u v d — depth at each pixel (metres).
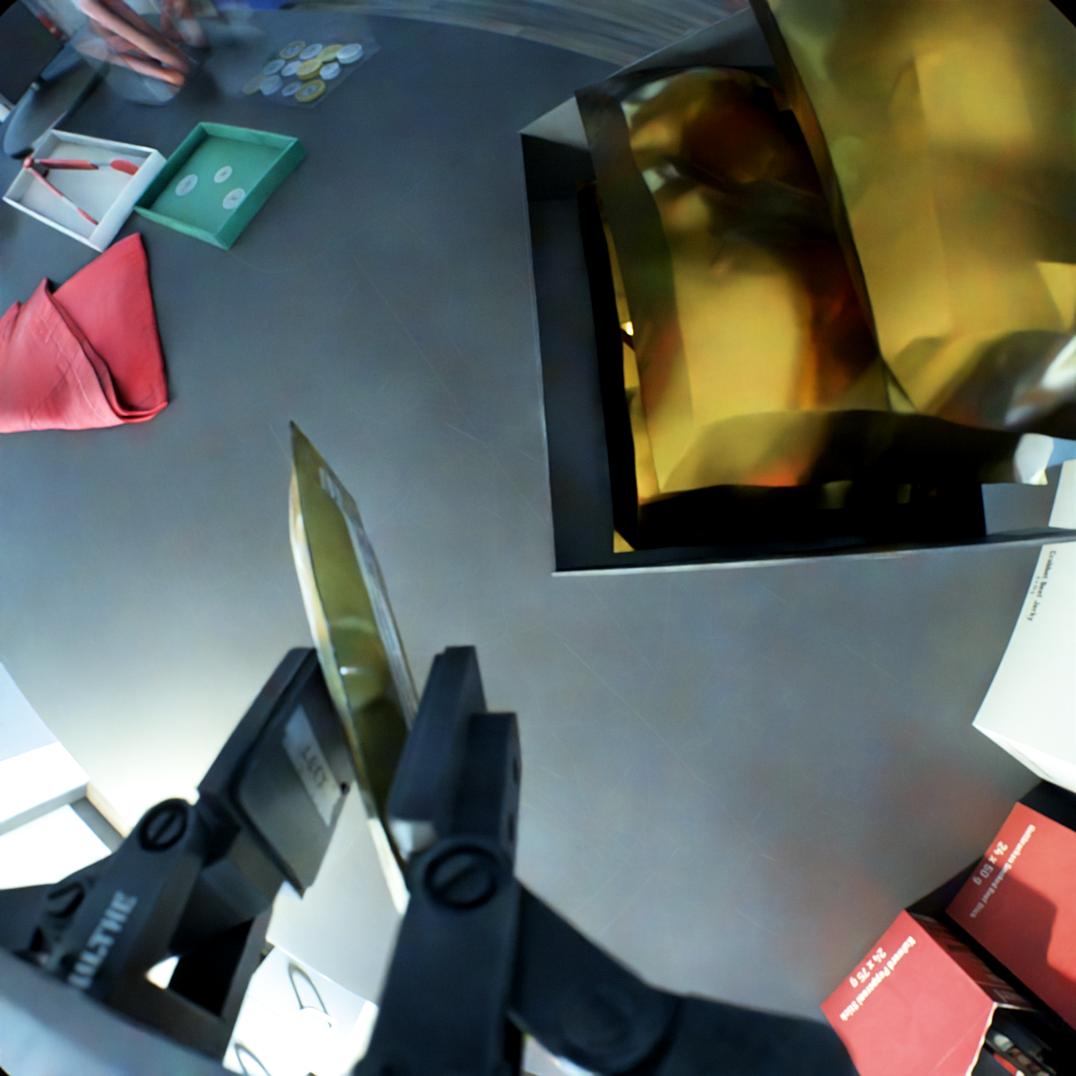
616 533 0.232
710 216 0.118
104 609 0.280
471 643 0.264
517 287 0.271
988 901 0.207
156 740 0.274
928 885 0.239
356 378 0.274
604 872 0.255
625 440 0.219
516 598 0.264
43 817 1.048
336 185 0.282
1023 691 0.212
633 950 0.251
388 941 0.260
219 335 0.282
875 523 0.219
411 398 0.271
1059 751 0.165
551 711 0.261
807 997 0.240
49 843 0.988
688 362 0.119
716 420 0.117
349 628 0.083
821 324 0.103
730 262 0.111
